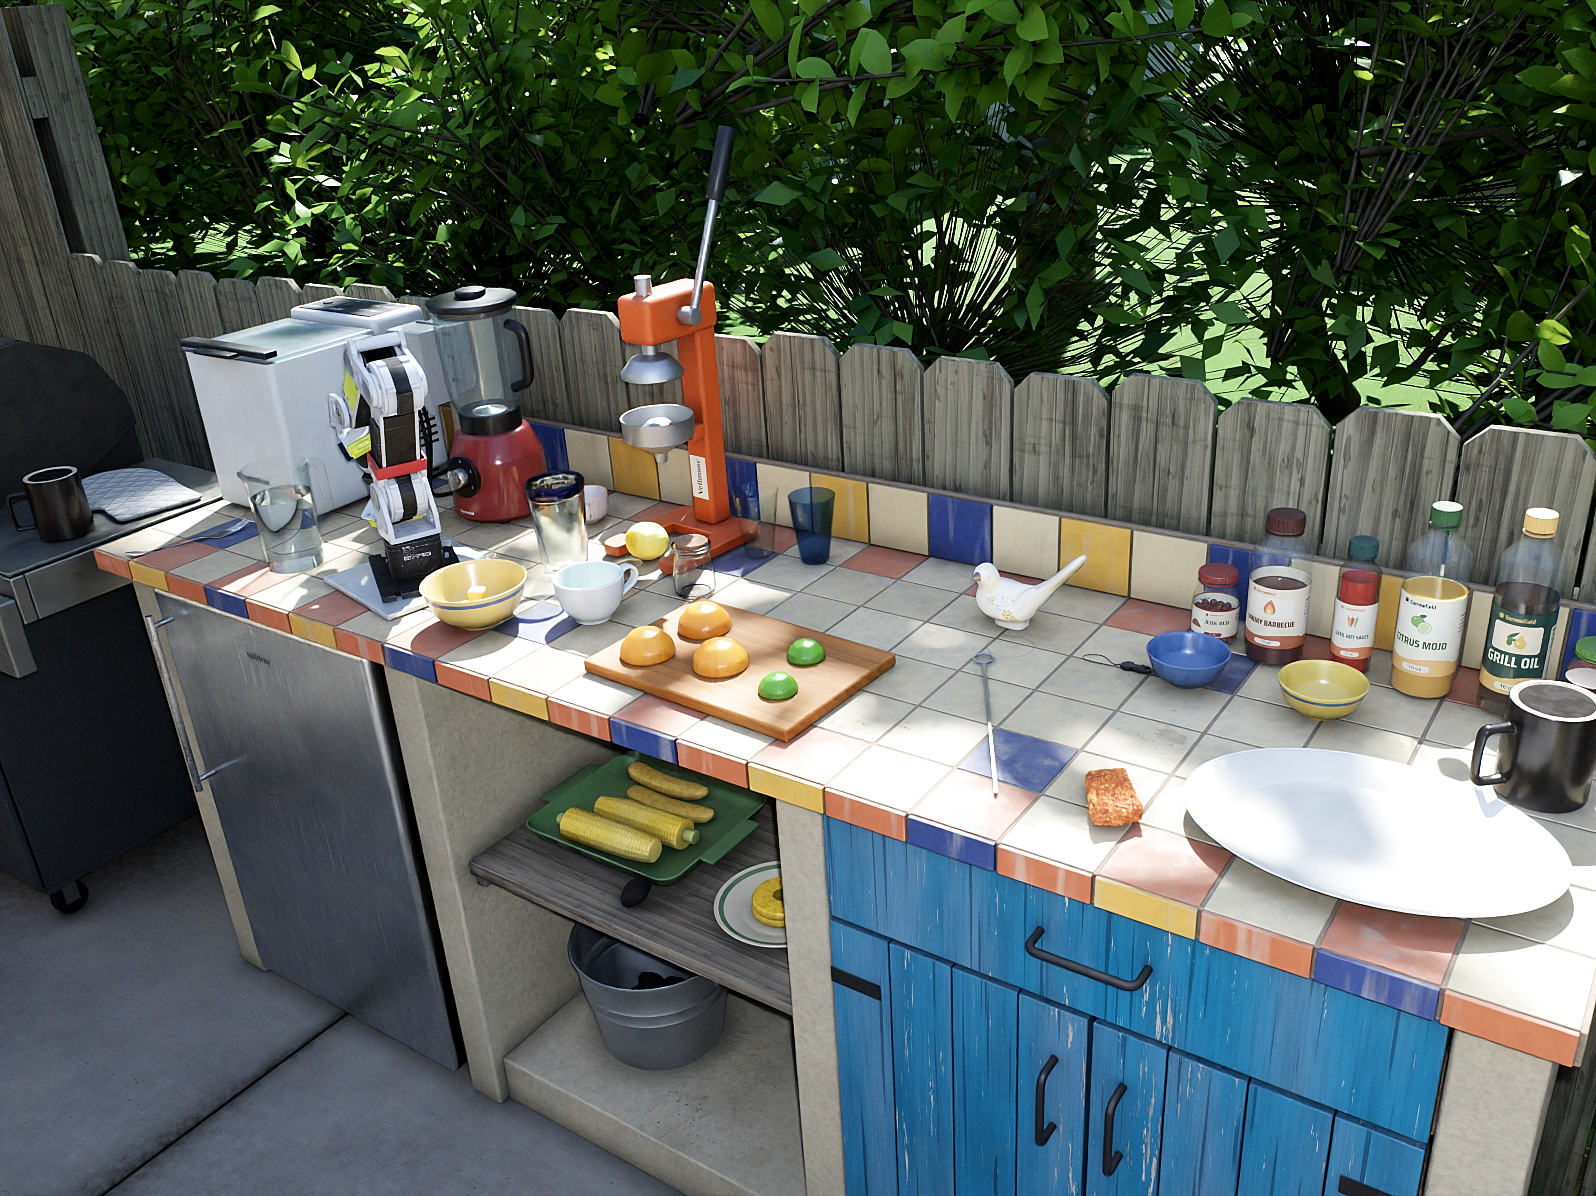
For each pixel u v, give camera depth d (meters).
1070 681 1.685
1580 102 3.682
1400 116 4.329
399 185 4.906
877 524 2.090
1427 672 1.578
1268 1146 1.380
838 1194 1.846
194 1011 2.567
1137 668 1.695
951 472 2.017
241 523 2.333
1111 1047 1.451
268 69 6.921
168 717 2.924
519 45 5.467
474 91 5.247
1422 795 1.400
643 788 2.239
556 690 1.744
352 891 2.278
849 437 2.099
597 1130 2.192
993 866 1.400
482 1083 2.314
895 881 1.542
